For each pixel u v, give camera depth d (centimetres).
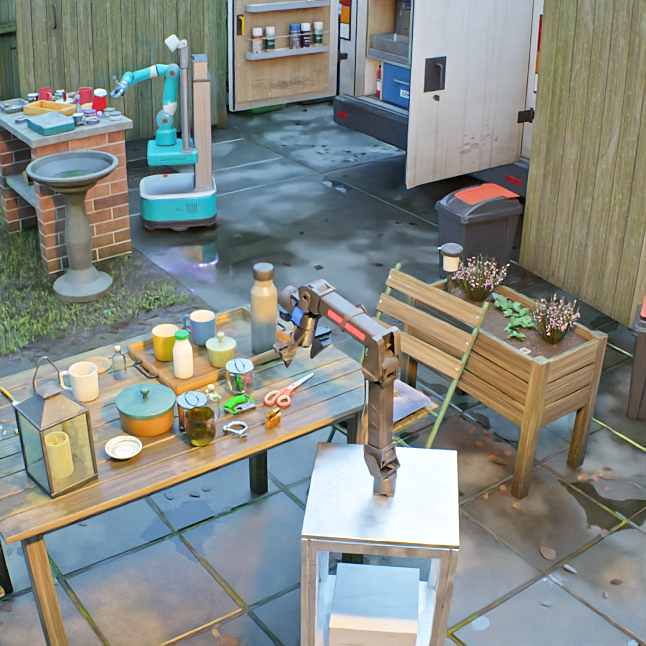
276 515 329.2
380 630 246.8
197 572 300.8
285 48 605.6
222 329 295.3
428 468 249.0
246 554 310.0
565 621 281.9
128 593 290.1
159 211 551.5
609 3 407.8
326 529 225.7
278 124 781.7
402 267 522.7
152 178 576.7
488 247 494.1
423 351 311.8
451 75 462.8
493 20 465.9
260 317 275.1
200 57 534.0
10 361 419.5
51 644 230.3
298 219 584.5
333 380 270.7
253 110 804.7
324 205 607.8
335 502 235.3
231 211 595.1
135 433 242.0
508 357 324.6
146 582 295.3
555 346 331.9
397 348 223.6
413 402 304.1
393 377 225.4
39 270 508.3
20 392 259.7
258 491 338.7
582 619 282.4
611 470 355.0
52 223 494.9
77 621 277.1
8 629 271.0
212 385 247.3
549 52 451.9
